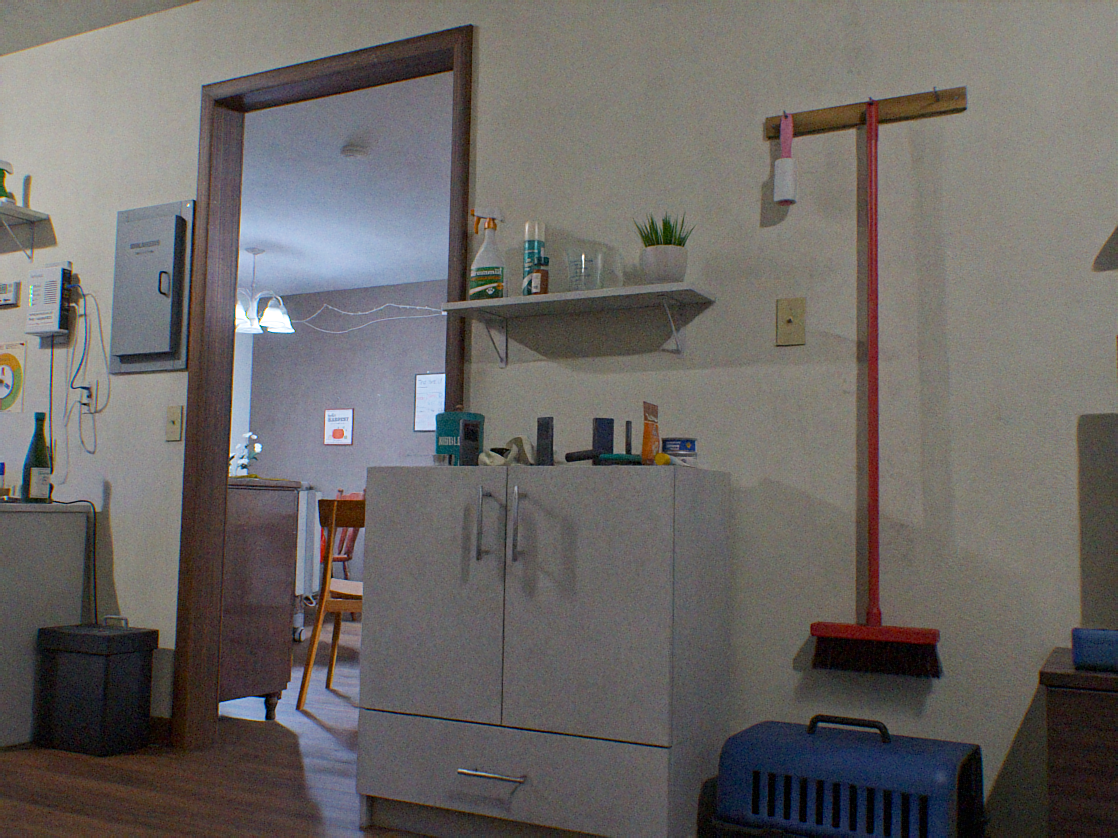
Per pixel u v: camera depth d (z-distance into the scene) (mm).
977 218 2408
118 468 3637
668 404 2720
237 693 3692
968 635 2346
